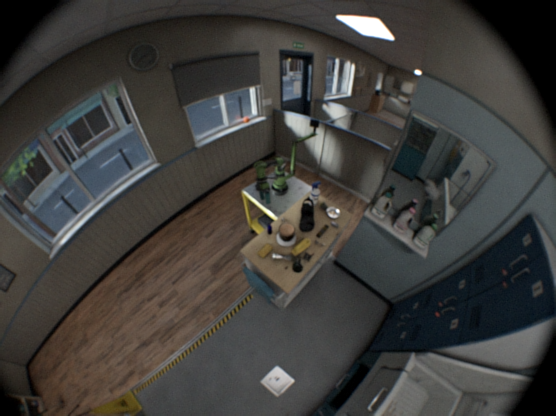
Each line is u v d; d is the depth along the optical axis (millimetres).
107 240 1807
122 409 784
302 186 1709
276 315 1699
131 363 1310
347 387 1054
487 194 406
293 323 1634
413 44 1025
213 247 2246
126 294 1852
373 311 1598
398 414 585
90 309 1664
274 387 1246
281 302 1360
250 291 1872
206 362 1411
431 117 481
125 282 1960
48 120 604
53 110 569
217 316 1715
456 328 474
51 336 1219
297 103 3179
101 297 1798
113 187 1658
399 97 5809
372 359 1058
